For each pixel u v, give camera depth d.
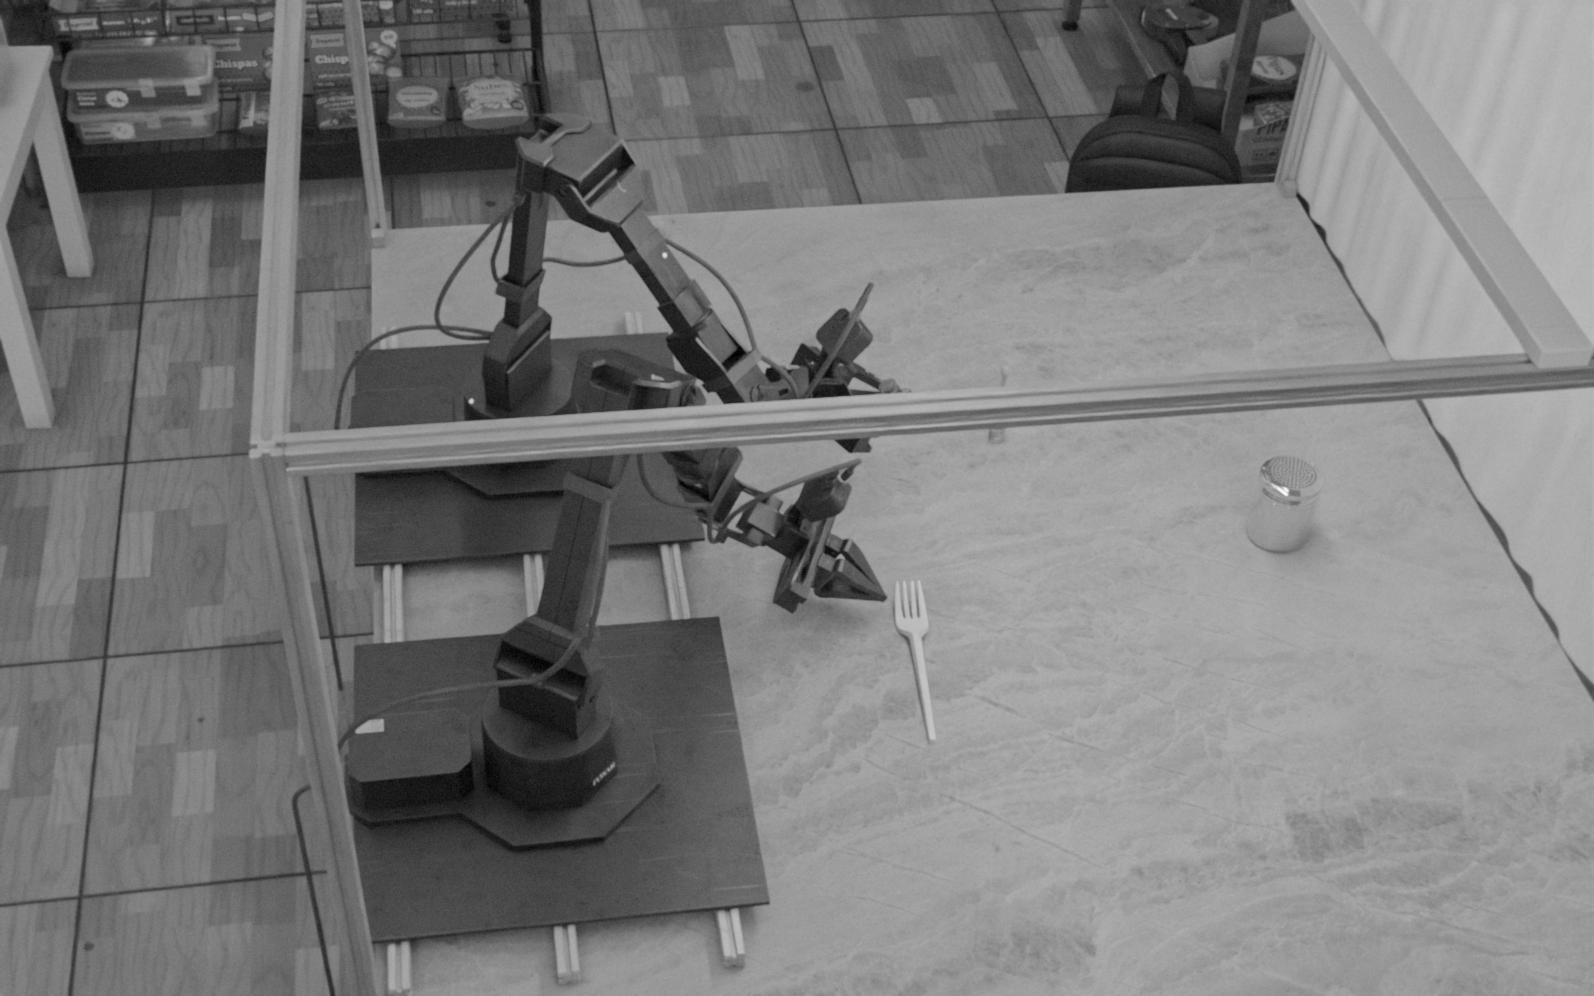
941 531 2.352
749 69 4.435
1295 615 2.272
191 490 3.382
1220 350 2.622
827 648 2.209
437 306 2.147
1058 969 1.915
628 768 2.030
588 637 1.903
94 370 3.602
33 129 3.459
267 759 2.966
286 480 1.247
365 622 3.175
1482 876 2.014
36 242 3.875
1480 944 1.954
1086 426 2.500
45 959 2.702
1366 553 2.351
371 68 4.111
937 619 2.247
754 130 4.256
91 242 3.882
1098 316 2.666
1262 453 2.475
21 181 4.023
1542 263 2.239
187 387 3.577
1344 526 2.383
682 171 4.133
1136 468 2.446
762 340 2.602
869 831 2.027
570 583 1.909
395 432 1.251
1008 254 2.761
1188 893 1.985
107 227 3.920
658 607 2.245
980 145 4.245
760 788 2.062
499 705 1.988
